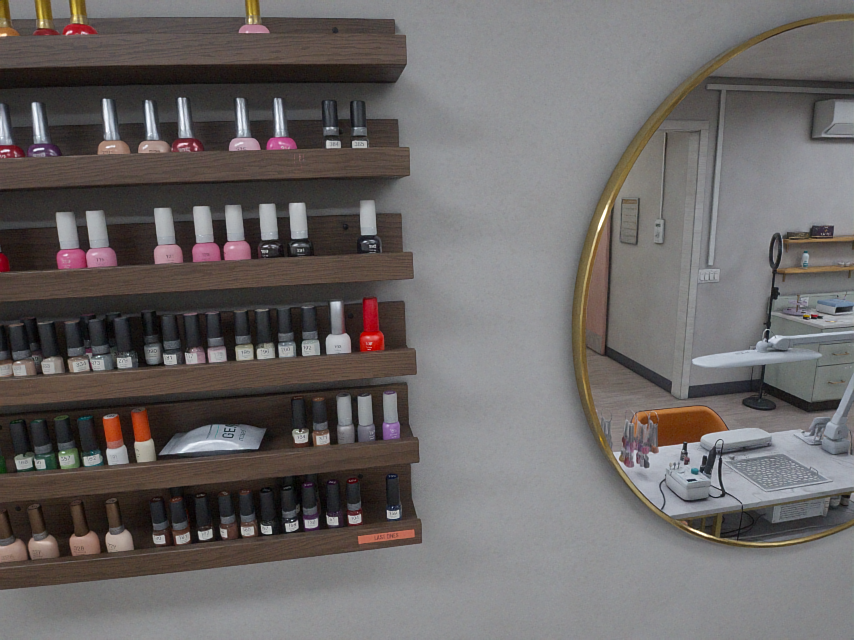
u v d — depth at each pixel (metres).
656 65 0.715
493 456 0.800
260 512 0.745
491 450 0.797
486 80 0.683
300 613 0.803
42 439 0.612
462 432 0.783
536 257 0.745
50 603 0.735
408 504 0.762
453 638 0.859
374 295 0.719
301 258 0.595
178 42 0.529
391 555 0.807
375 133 0.664
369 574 0.808
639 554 0.885
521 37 0.679
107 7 0.596
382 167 0.589
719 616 0.947
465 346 0.755
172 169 0.554
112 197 0.640
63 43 0.512
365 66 0.572
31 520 0.632
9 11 0.528
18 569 0.616
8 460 0.666
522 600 0.865
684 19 0.708
